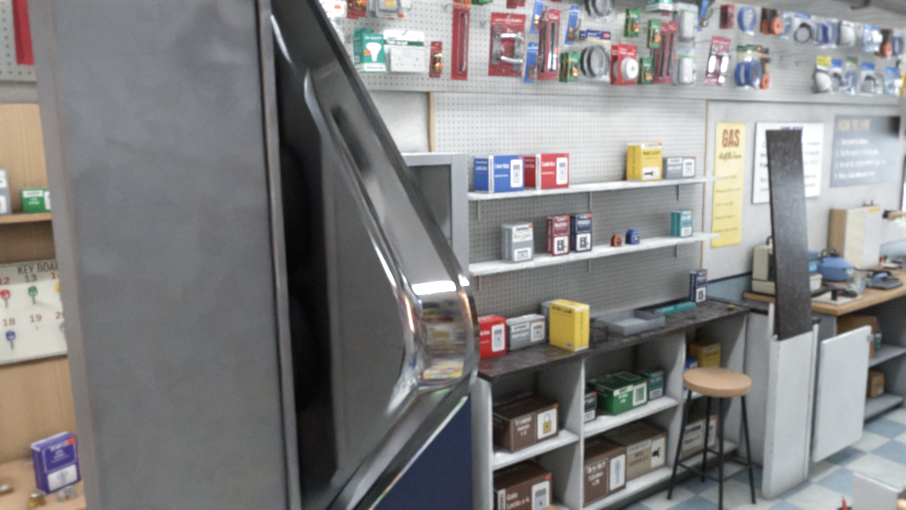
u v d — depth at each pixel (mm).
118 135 305
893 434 4275
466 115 3006
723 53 3618
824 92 4335
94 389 313
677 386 3613
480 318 3102
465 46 2778
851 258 4914
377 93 2772
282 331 359
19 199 2056
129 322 317
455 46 2795
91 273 306
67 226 306
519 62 2877
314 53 352
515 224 3112
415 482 2698
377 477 361
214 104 327
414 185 306
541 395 3400
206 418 343
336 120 329
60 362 2172
